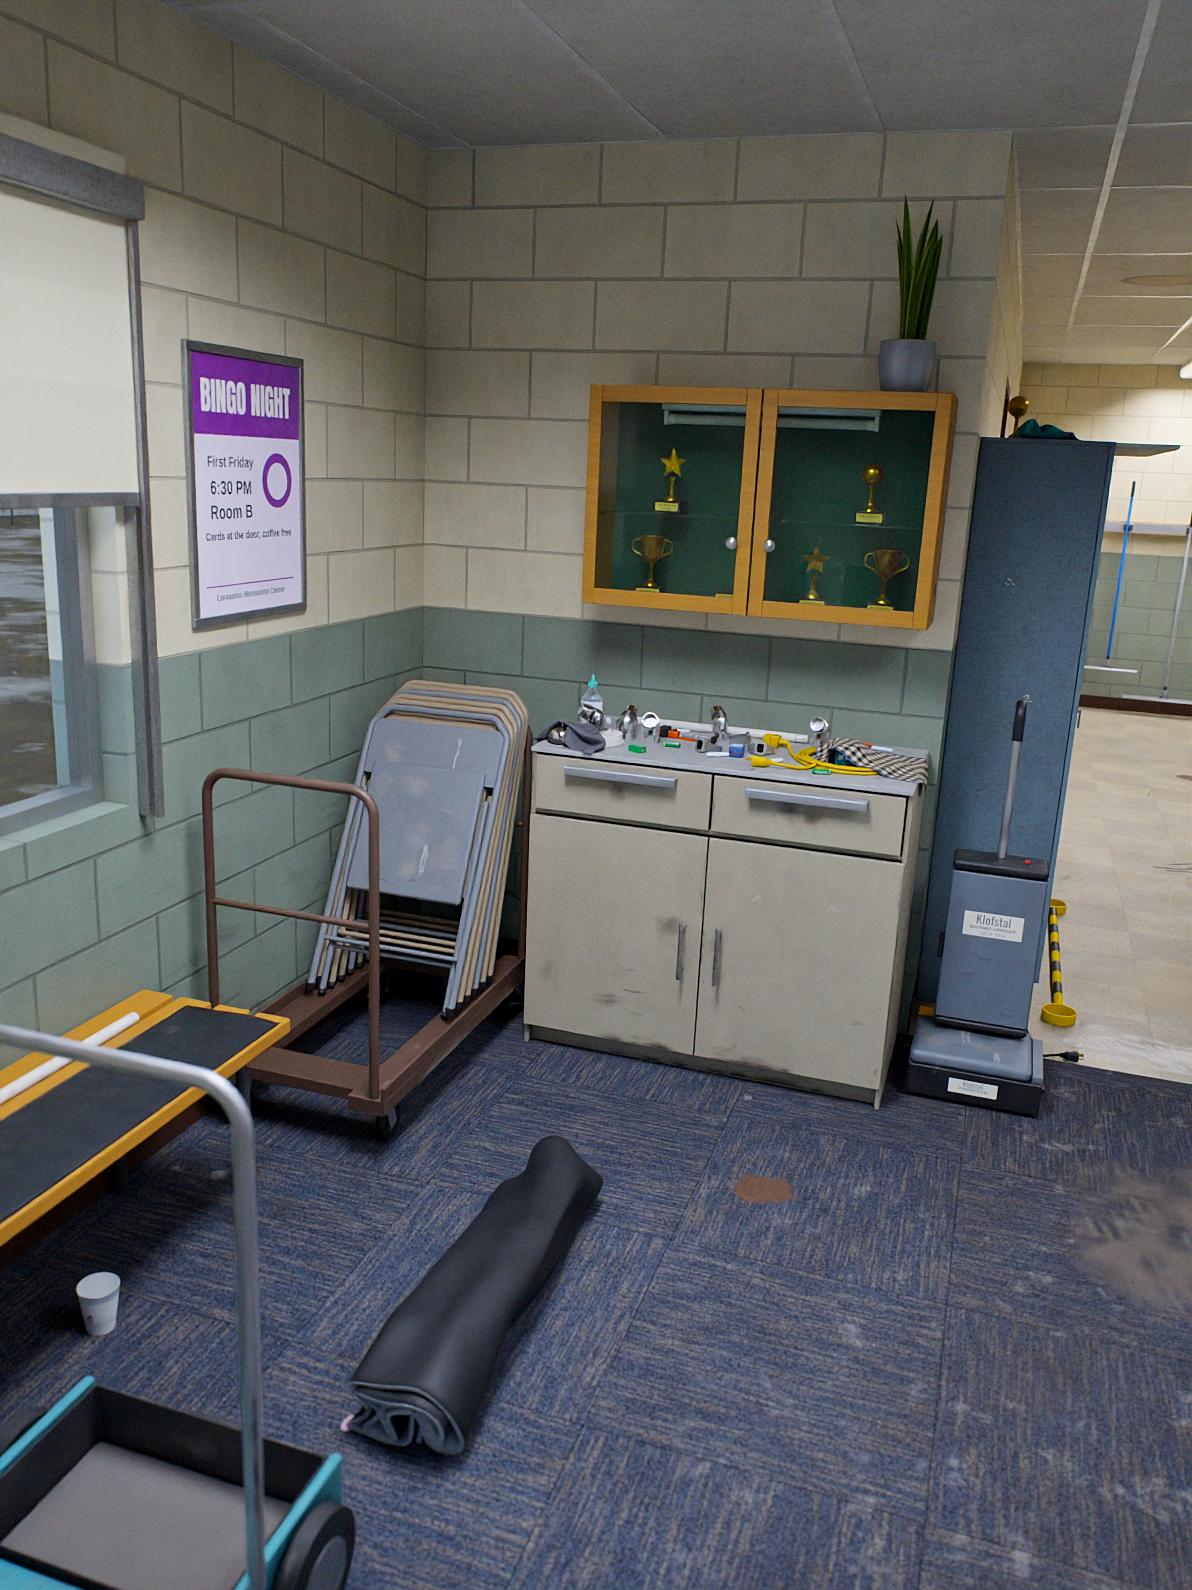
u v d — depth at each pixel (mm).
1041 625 3826
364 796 2864
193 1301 2572
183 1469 2036
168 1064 1539
